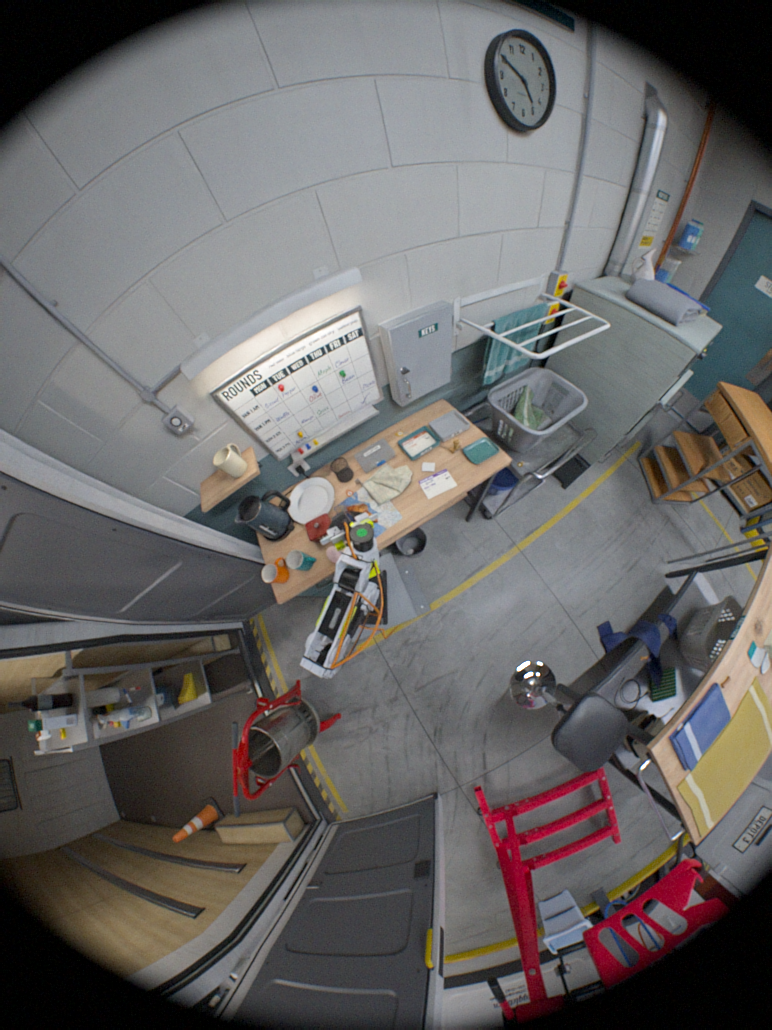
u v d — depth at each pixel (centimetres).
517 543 154.1
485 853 68.2
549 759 90.5
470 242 51.3
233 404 63.4
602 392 93.9
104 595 62.0
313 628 162.8
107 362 34.0
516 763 95.3
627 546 129.8
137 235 20.5
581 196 38.3
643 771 63.2
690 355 45.4
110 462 52.4
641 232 52.9
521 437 94.7
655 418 159.3
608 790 61.6
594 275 75.9
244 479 73.4
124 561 58.2
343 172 27.3
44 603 43.3
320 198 31.1
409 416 111.1
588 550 138.0
